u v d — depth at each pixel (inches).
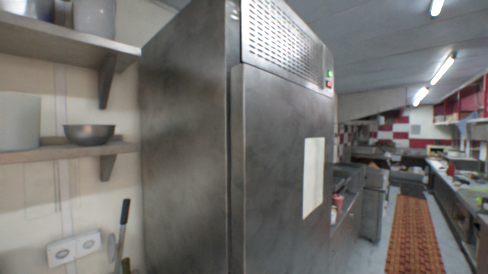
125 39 31.75
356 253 82.77
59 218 25.82
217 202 17.59
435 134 186.95
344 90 125.51
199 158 19.49
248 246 15.75
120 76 31.43
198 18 18.87
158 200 28.19
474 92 124.32
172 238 25.22
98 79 28.53
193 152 20.29
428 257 77.88
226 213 16.74
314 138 26.75
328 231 34.61
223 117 16.52
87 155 21.00
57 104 25.35
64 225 26.16
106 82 25.19
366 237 94.91
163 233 27.43
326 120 31.09
